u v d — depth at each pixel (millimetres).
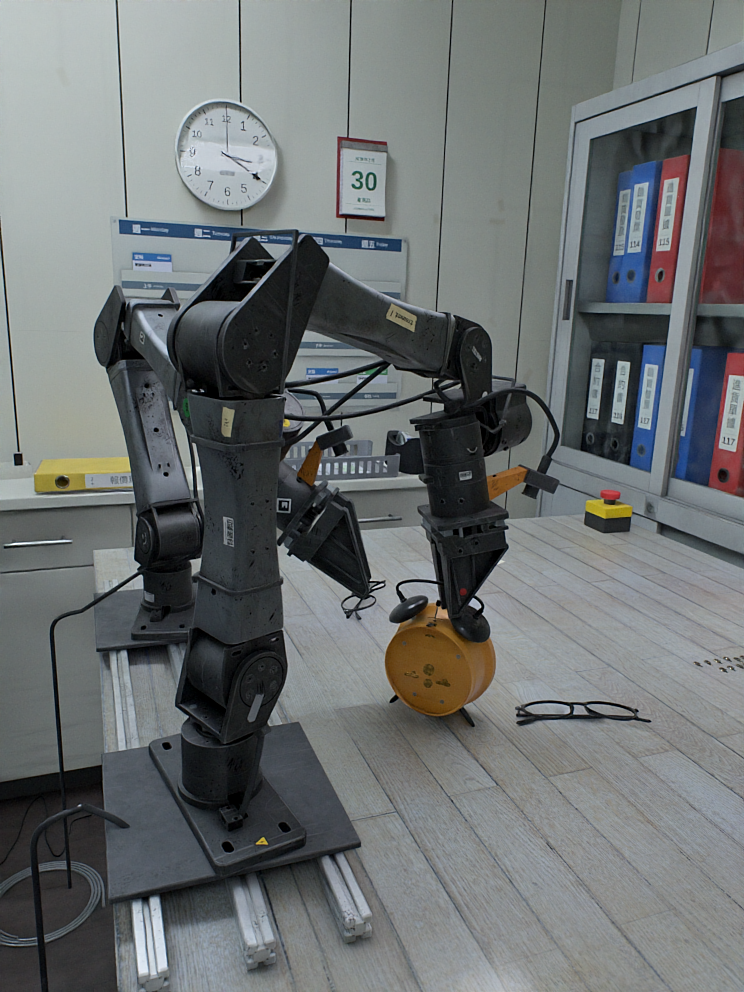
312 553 776
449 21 2184
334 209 2196
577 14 2314
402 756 770
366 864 620
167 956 504
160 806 641
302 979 513
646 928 566
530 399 2581
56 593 1914
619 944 551
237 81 2026
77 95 1905
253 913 545
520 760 771
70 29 1867
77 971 1535
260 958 519
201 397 571
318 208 2179
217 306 556
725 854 647
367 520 2124
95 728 2035
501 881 607
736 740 822
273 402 577
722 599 1231
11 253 1936
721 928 569
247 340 543
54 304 1999
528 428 820
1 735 1951
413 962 530
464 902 584
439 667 823
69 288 2002
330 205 2189
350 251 2234
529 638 1058
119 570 1266
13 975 1522
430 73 2200
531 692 909
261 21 2012
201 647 629
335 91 2120
